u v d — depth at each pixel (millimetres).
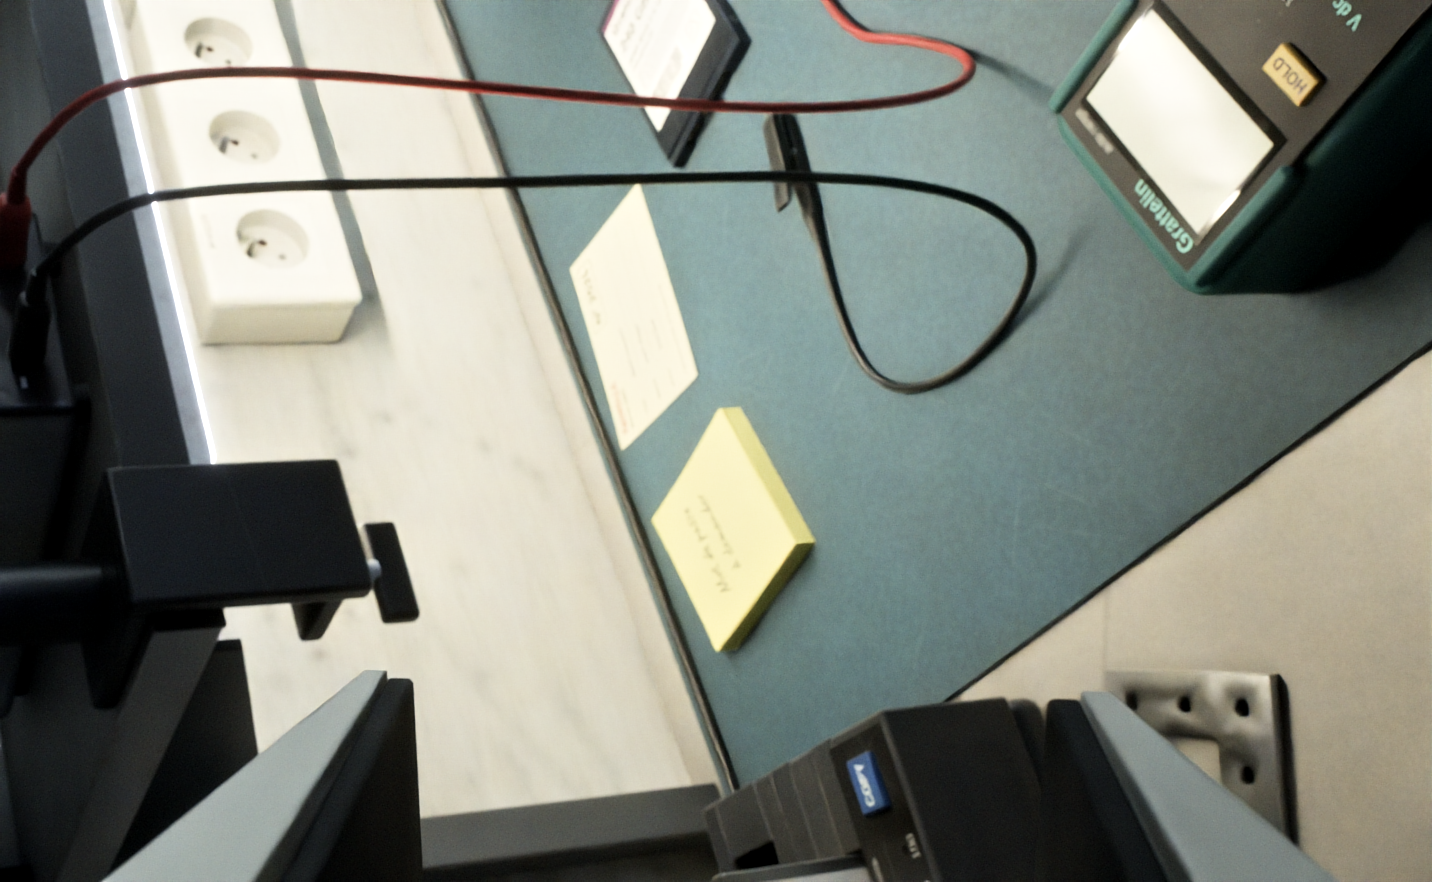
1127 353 519
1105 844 91
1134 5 462
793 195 672
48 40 544
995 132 566
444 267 917
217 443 816
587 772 770
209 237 830
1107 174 476
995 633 580
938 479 603
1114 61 470
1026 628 566
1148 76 459
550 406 883
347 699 114
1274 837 85
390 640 781
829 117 648
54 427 488
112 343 486
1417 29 390
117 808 550
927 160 598
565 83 842
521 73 886
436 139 969
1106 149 475
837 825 564
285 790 99
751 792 610
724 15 699
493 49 915
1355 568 453
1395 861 447
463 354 887
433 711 767
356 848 102
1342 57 406
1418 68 395
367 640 778
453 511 830
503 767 761
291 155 876
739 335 714
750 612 707
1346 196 427
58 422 488
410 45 1007
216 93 886
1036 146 549
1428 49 391
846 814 559
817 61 653
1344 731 459
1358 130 409
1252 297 476
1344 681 458
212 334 836
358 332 876
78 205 510
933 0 590
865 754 543
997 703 553
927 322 603
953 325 591
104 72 562
